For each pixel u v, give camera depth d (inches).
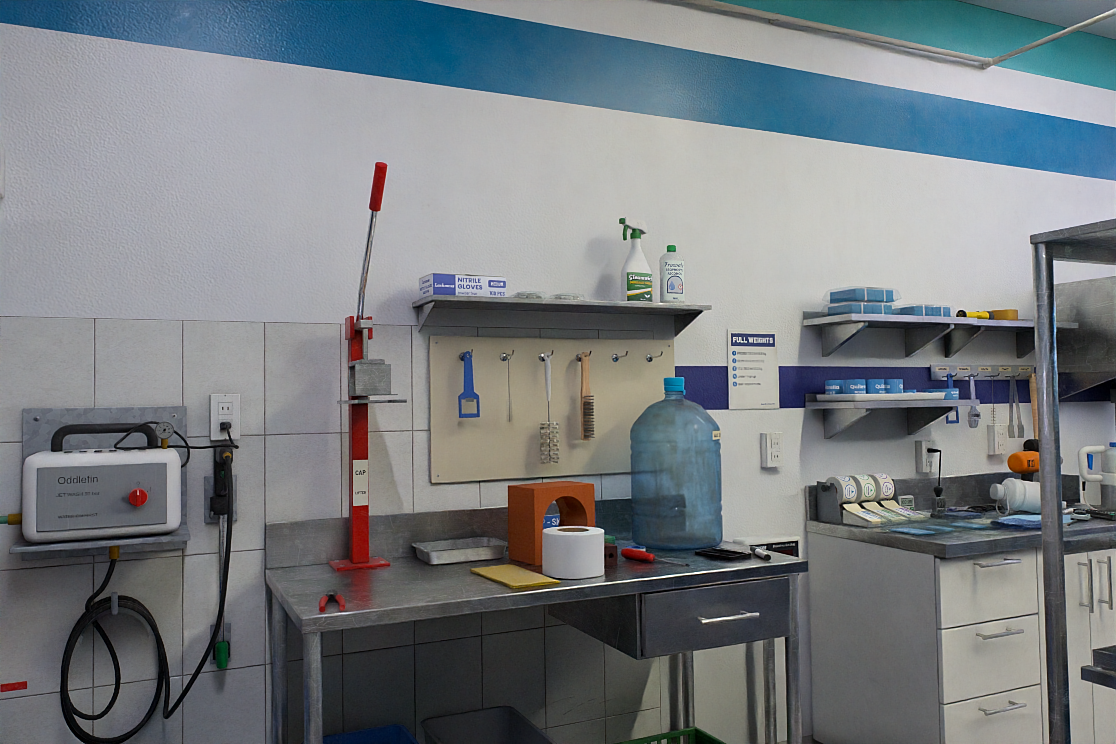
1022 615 107.22
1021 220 142.50
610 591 81.94
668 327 113.52
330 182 96.04
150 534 80.07
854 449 125.75
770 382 119.71
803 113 124.28
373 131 98.28
